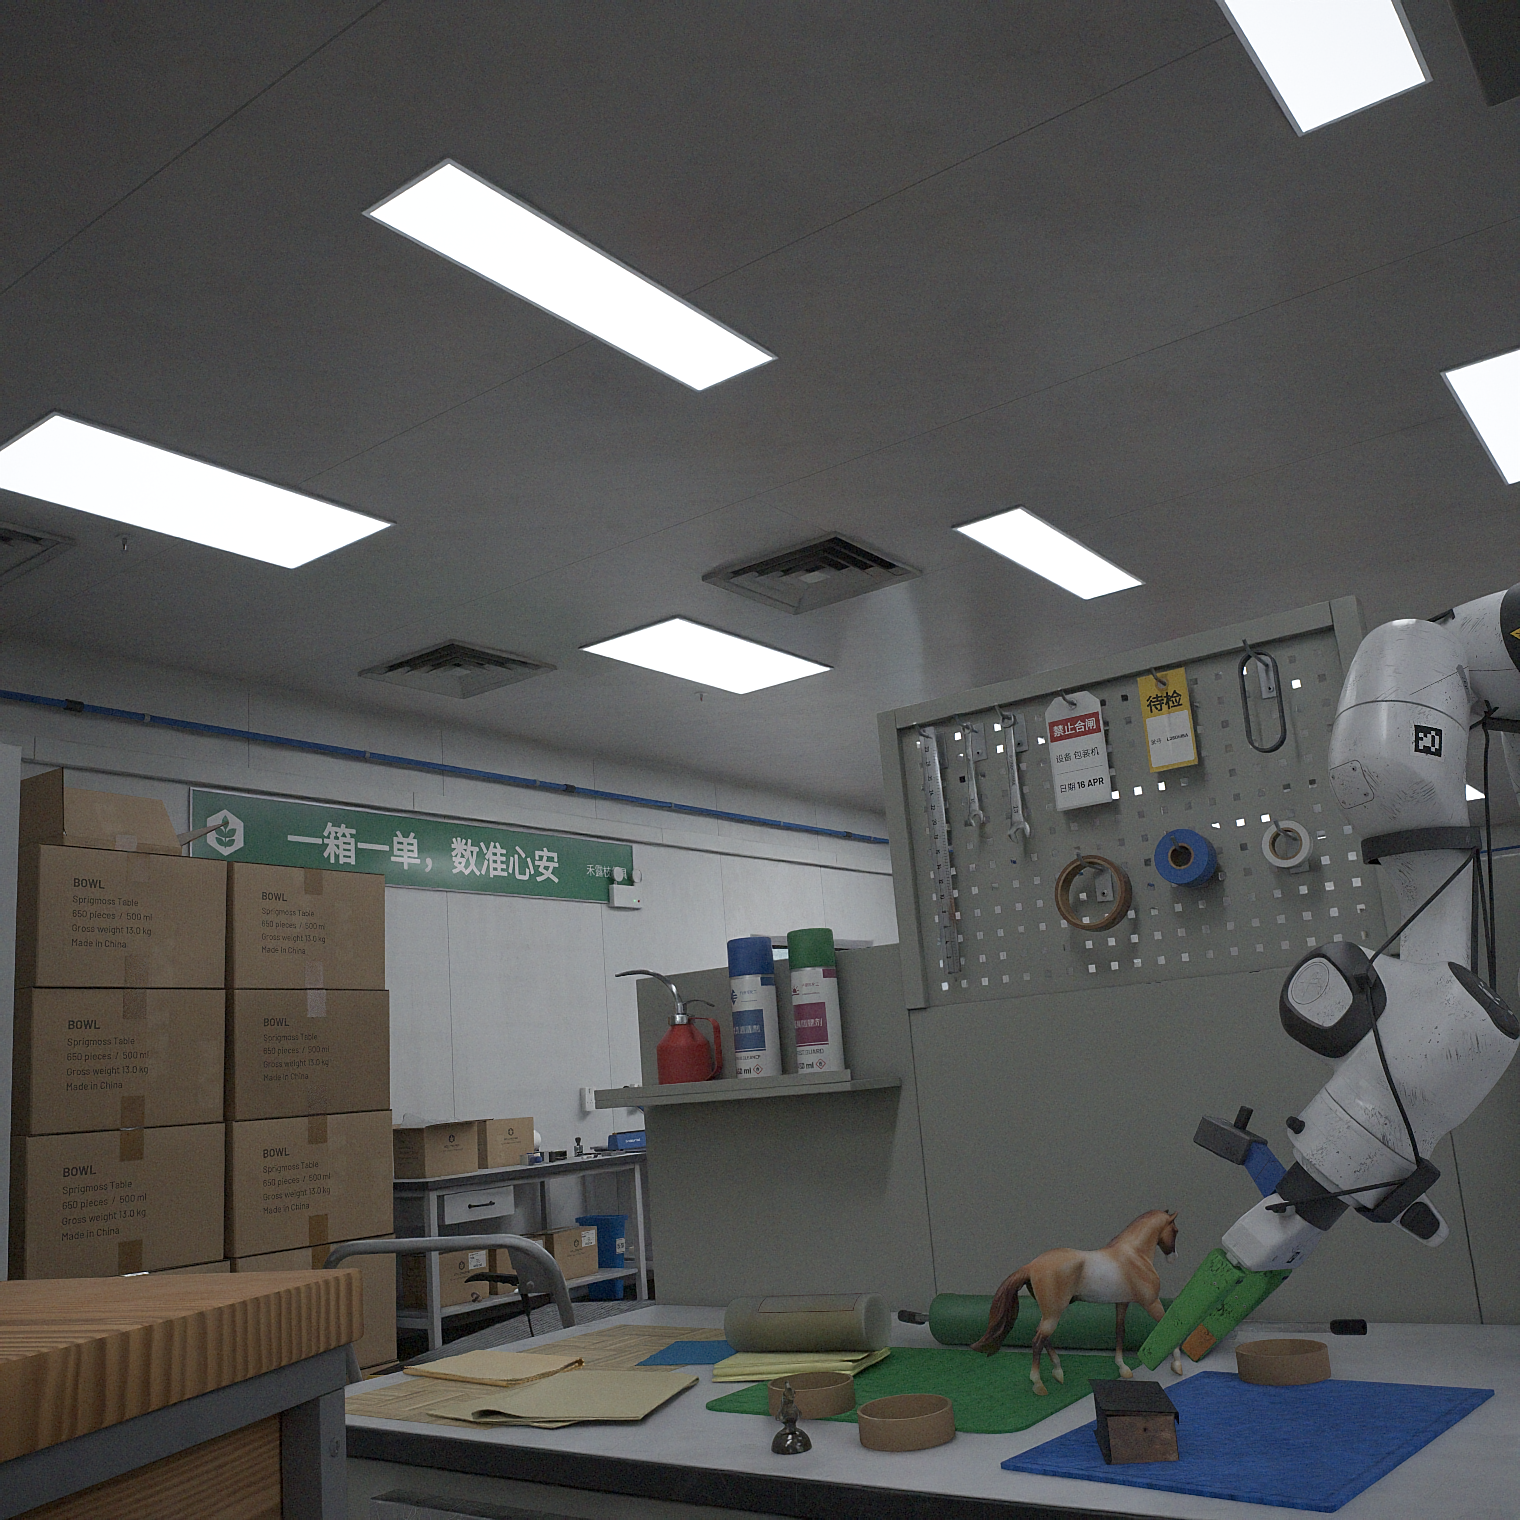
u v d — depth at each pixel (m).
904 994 1.912
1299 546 6.047
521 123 3.027
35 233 3.247
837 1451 1.193
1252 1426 1.141
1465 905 1.184
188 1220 2.736
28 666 5.903
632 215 3.384
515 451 4.573
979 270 3.741
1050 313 3.987
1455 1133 1.502
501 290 3.653
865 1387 1.415
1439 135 3.305
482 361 3.998
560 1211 7.743
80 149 2.980
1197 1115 1.667
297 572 5.433
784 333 3.982
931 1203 1.856
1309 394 4.615
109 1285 0.718
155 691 6.363
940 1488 1.062
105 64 2.745
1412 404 4.746
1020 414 4.601
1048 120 3.155
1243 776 1.694
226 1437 0.658
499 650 6.577
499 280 3.583
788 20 2.791
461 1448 1.343
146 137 2.963
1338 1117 1.039
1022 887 1.845
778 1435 1.209
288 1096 2.972
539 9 2.708
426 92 2.907
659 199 3.331
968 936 1.882
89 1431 0.532
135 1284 0.715
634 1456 1.230
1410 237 3.732
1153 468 5.113
